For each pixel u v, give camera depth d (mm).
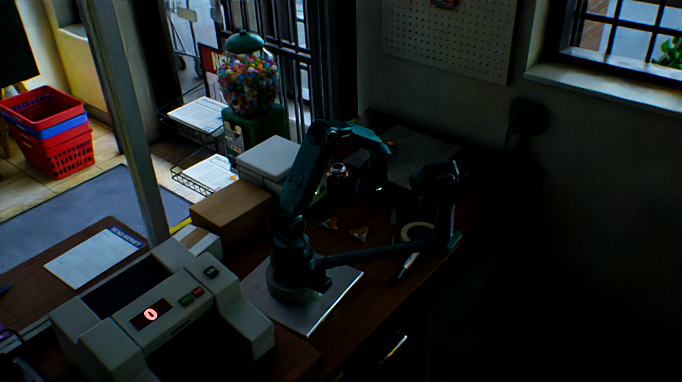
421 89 2221
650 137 1757
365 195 1926
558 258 2171
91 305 1169
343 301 1541
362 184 1718
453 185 1129
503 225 2237
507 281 2353
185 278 1176
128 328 1079
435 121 2247
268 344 1203
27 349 1170
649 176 1813
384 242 1730
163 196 3357
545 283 2263
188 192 3391
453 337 2347
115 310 1169
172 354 1122
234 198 1760
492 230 2282
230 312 1193
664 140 1735
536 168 2026
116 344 1054
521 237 2236
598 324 2190
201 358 1157
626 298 2062
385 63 2275
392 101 2340
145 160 1303
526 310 2388
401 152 2017
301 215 1438
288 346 1233
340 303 1536
